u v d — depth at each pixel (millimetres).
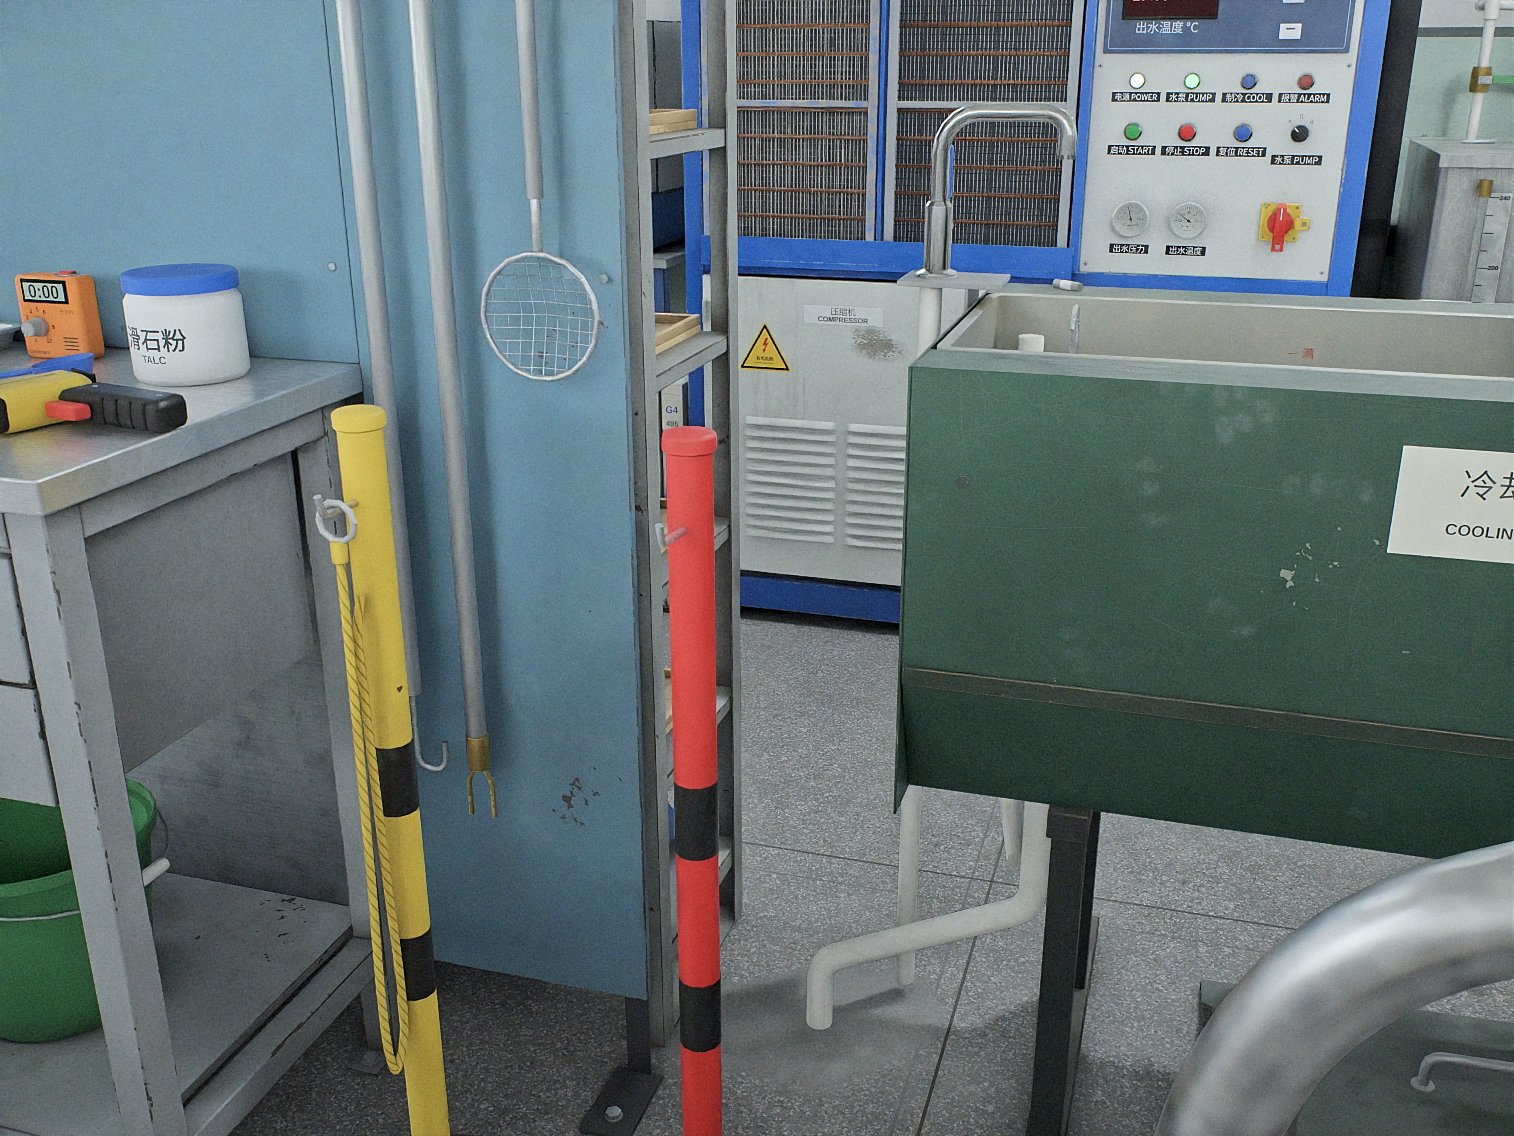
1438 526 1160
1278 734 1260
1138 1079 1723
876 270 2762
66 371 1275
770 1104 1683
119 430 1242
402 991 1370
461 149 1388
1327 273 2548
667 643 2993
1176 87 2519
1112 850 2216
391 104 1394
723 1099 1691
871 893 2104
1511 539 1147
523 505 1500
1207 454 1195
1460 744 1210
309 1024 1576
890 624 3089
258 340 1528
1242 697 1256
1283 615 1221
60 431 1239
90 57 1475
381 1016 1341
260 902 1760
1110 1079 1723
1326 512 1183
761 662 2899
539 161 1327
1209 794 1337
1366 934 362
